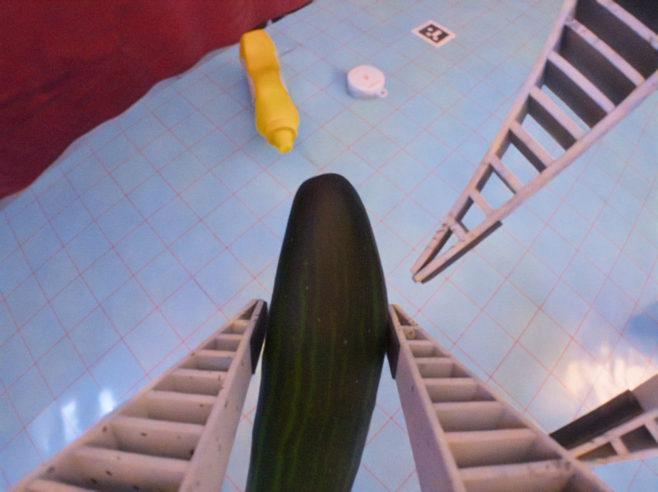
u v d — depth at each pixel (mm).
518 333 387
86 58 416
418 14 622
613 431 64
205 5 499
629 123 525
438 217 446
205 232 437
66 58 398
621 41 64
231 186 464
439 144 493
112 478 54
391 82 543
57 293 403
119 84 484
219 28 544
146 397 69
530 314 396
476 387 77
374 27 602
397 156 484
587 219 447
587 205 456
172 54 515
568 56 76
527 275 415
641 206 458
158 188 463
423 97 530
